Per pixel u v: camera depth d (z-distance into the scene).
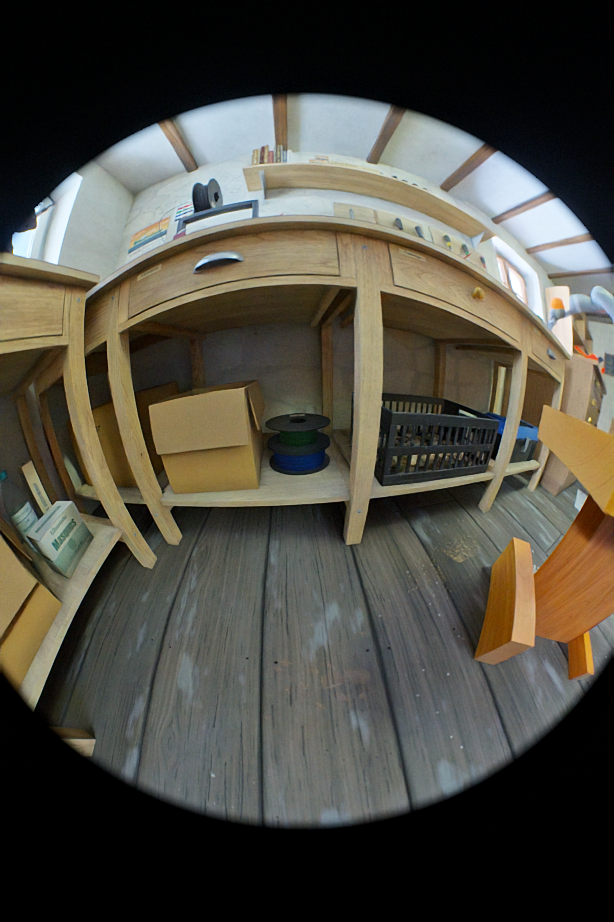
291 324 0.755
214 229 0.162
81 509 0.495
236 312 0.457
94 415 0.404
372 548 0.527
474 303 0.249
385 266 0.239
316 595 0.408
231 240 0.199
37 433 0.273
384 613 0.340
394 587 0.399
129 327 0.256
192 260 0.209
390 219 0.416
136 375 0.776
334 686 0.200
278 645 0.292
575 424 0.080
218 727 0.095
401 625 0.302
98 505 0.657
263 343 0.796
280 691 0.192
